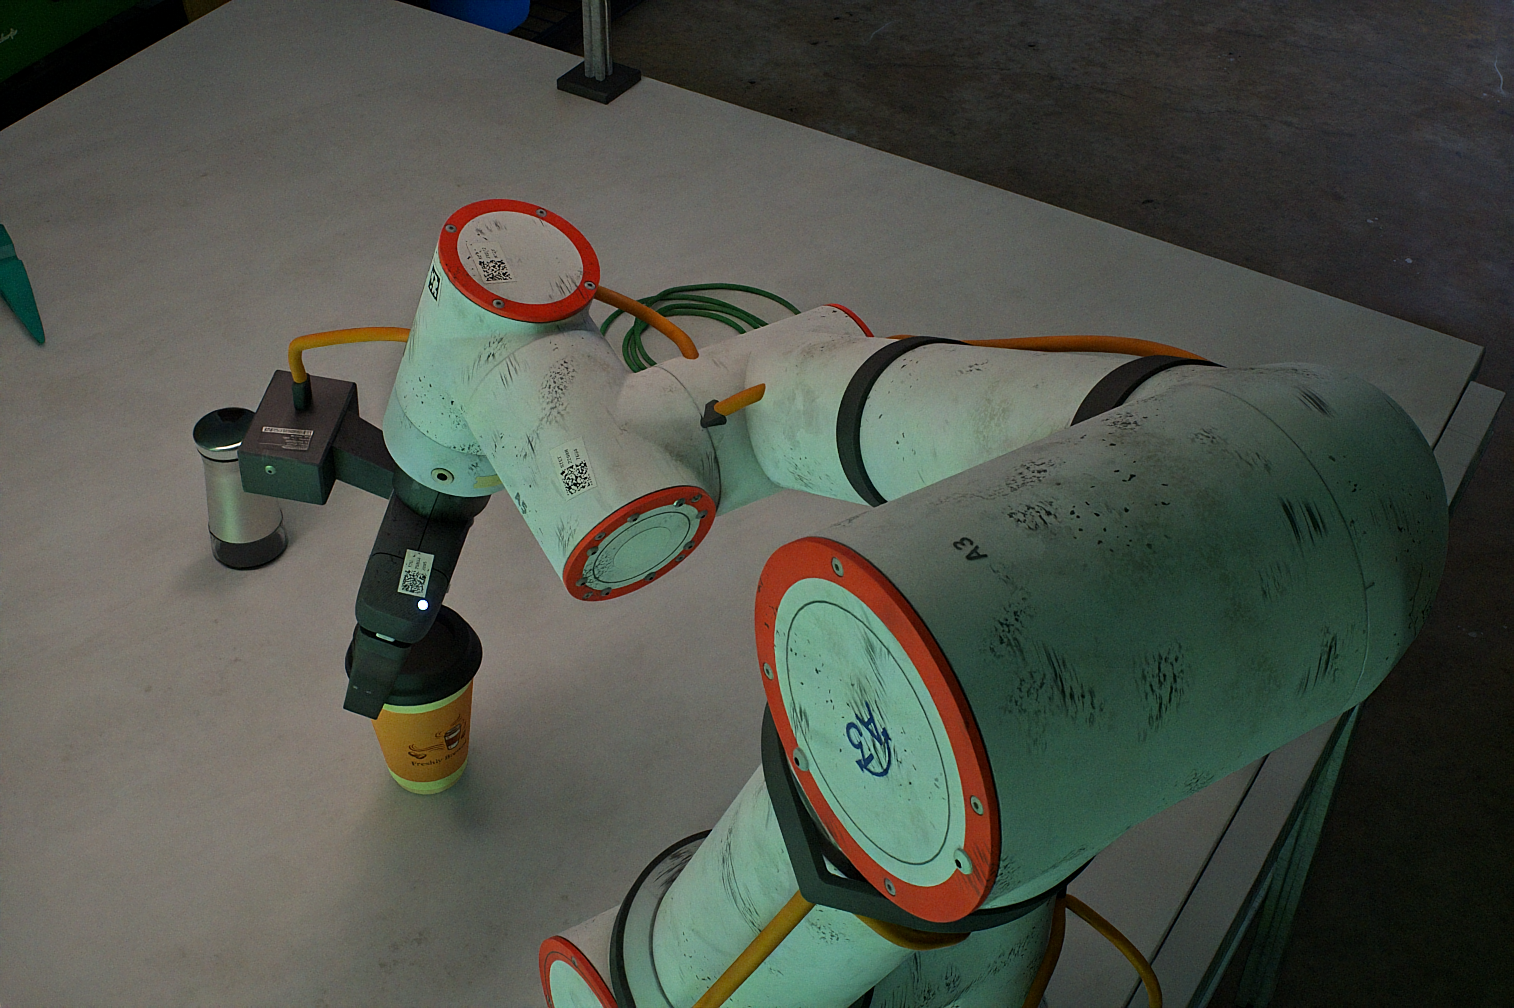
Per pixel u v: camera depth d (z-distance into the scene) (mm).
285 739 1287
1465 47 4018
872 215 1777
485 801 1250
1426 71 3932
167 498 1468
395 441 1030
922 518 554
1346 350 1633
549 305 949
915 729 540
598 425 920
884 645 538
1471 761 2512
